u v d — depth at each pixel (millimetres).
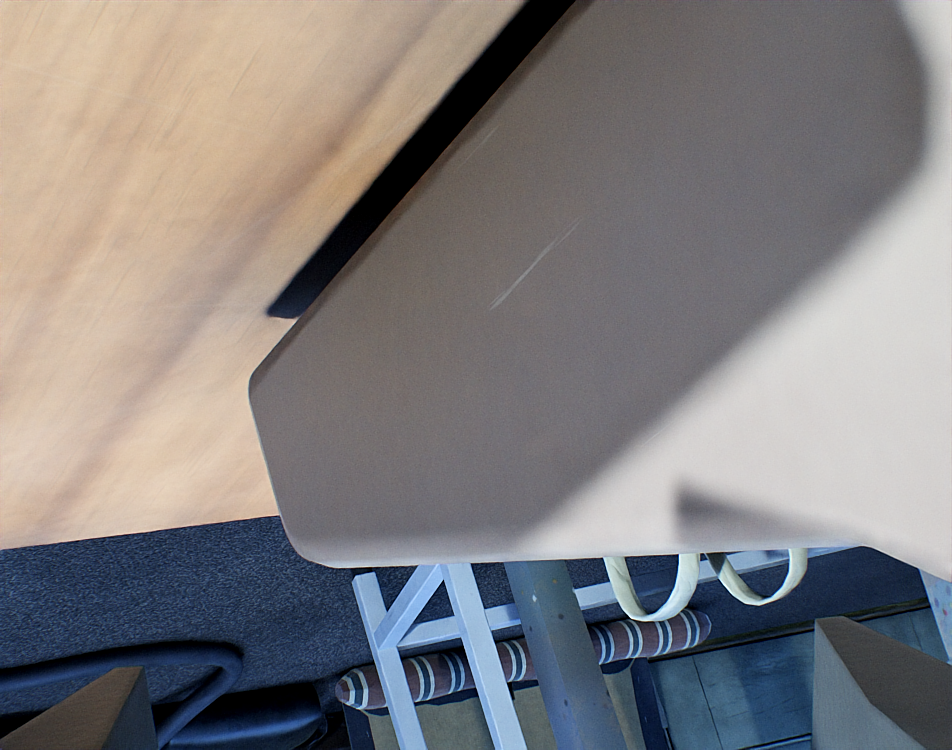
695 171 177
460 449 211
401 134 222
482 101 221
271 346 265
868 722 100
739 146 172
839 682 108
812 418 167
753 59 169
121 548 2755
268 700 3649
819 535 169
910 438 158
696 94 176
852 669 105
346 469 231
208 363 264
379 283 222
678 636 3954
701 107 175
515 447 203
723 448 176
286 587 3133
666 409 183
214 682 3458
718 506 178
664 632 3941
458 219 208
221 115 207
